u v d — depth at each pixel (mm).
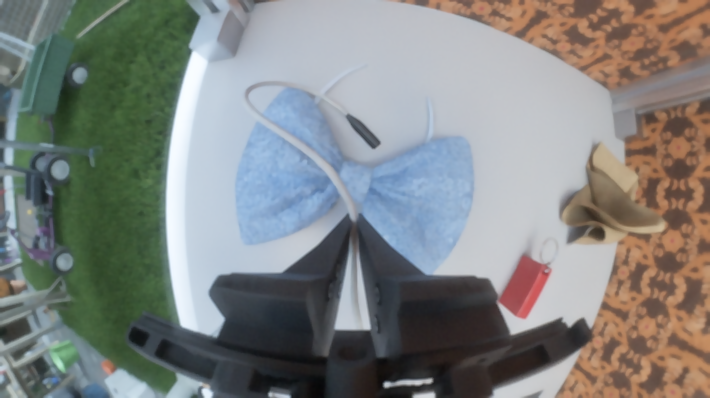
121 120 861
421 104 175
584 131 171
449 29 170
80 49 816
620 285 155
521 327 184
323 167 105
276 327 53
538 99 171
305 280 51
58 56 567
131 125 851
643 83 107
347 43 174
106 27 825
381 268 75
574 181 174
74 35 850
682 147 79
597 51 120
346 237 103
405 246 159
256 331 52
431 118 171
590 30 102
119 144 848
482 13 153
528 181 176
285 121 157
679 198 85
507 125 174
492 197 178
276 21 173
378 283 71
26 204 977
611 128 168
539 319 183
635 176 126
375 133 177
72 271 902
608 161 153
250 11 171
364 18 172
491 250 180
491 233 179
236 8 145
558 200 176
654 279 105
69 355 932
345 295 184
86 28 842
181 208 187
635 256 140
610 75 139
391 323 54
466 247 180
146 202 835
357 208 180
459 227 165
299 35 174
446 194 151
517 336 52
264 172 165
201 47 145
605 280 179
